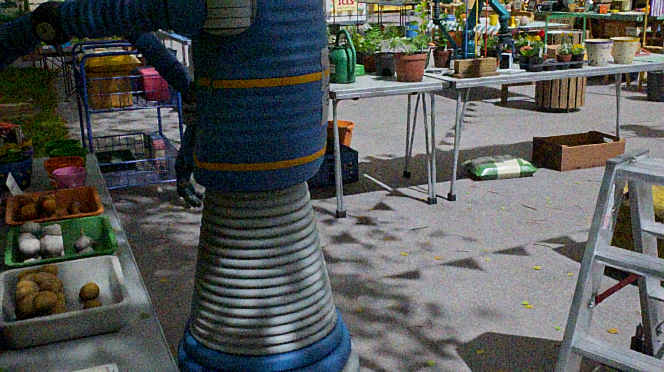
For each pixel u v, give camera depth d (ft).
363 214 13.610
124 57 13.405
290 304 7.051
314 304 7.250
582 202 13.951
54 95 28.740
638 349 8.233
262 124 6.399
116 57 13.356
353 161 15.600
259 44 6.239
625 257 6.601
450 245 11.960
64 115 24.438
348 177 15.946
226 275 6.970
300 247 7.056
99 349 4.048
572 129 20.223
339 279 10.754
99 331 4.194
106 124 22.725
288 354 7.036
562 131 20.011
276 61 6.275
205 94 6.502
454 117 22.314
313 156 6.797
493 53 15.466
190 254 11.883
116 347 4.065
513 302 9.859
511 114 22.530
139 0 5.891
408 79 13.387
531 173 15.680
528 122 21.297
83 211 6.416
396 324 9.335
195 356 7.255
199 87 6.508
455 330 9.137
